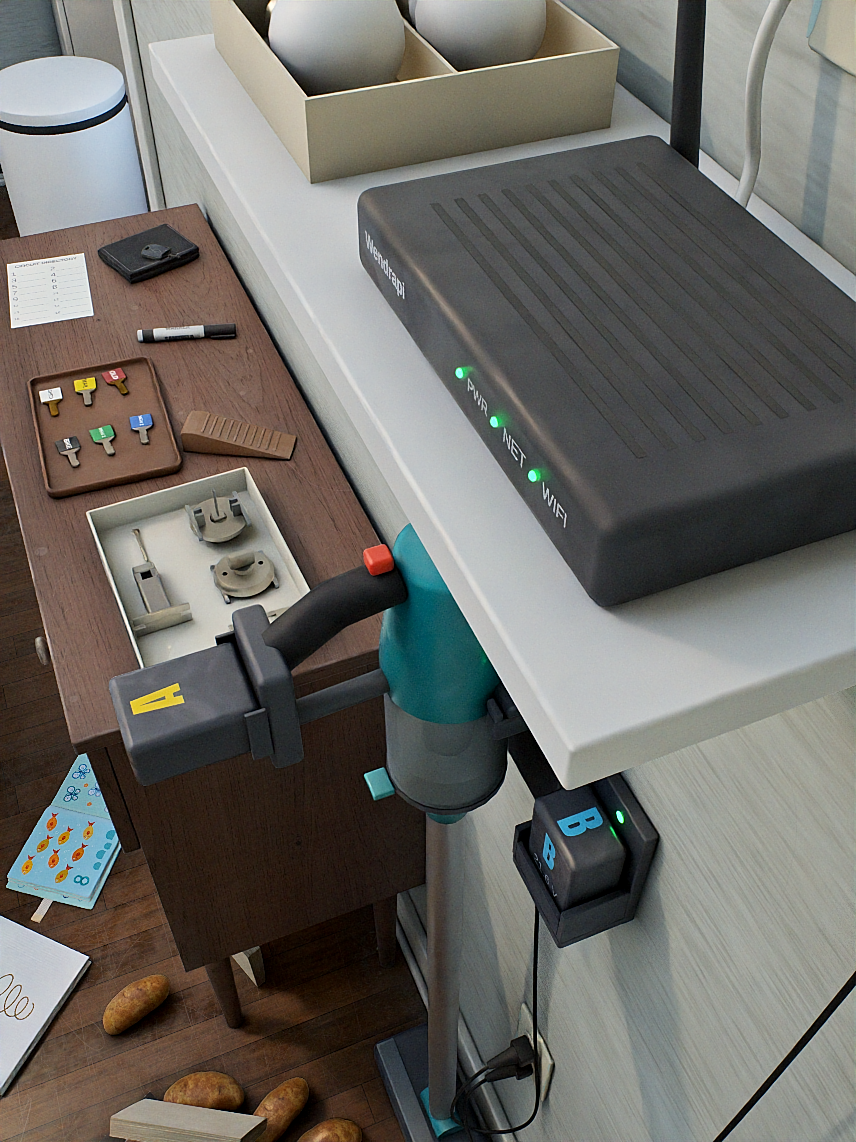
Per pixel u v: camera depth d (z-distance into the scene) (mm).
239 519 1182
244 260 1523
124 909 1763
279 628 705
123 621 1093
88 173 2462
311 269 419
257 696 712
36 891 1778
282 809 1237
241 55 513
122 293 1517
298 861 1326
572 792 791
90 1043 1620
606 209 387
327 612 696
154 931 1739
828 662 294
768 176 456
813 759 545
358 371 376
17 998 1645
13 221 3199
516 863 852
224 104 514
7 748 1968
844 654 295
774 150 448
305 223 442
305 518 1220
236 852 1260
